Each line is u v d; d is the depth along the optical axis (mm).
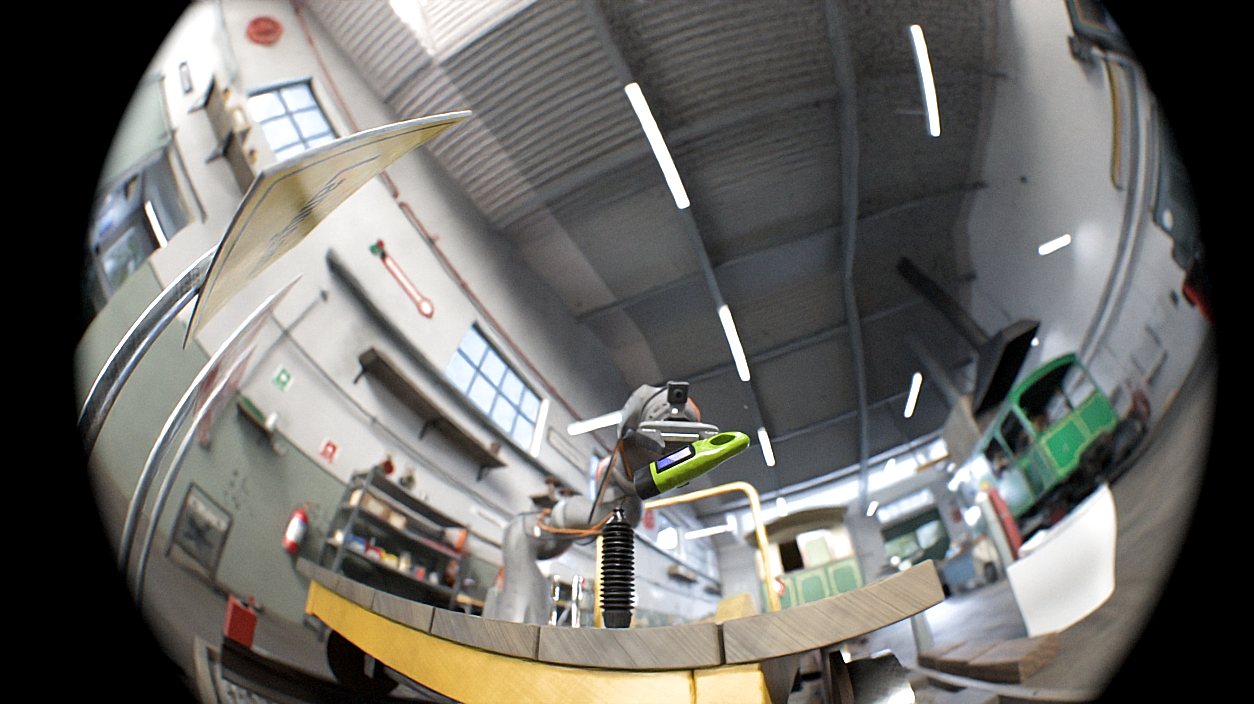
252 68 1088
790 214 7170
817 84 4573
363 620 275
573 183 5620
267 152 1748
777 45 3976
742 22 3661
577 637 209
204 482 893
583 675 189
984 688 285
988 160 5282
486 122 4615
